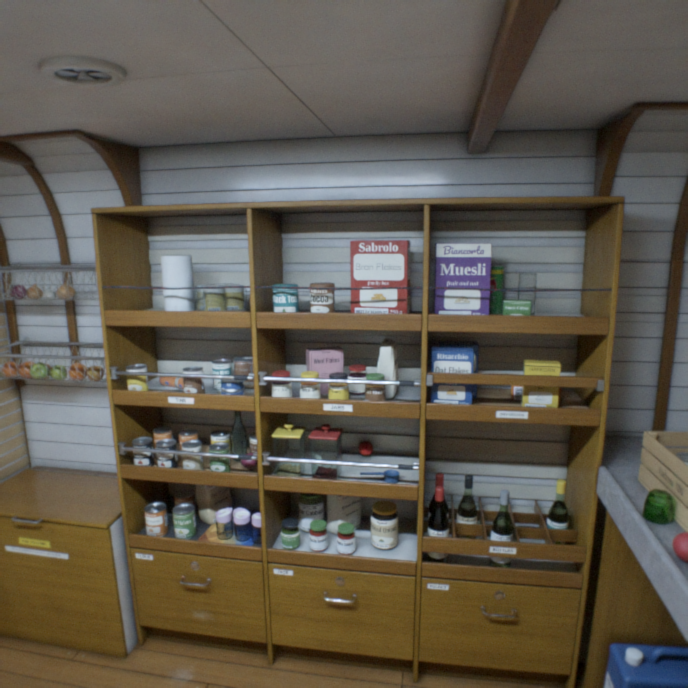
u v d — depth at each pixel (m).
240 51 1.068
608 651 1.817
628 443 1.955
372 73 1.227
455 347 1.911
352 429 2.216
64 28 0.914
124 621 2.108
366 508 2.264
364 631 1.986
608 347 1.637
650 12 0.864
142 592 2.128
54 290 2.327
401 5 0.860
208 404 1.907
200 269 2.191
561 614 1.838
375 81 1.291
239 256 2.140
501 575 1.847
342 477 1.988
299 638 2.042
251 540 2.101
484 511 2.056
